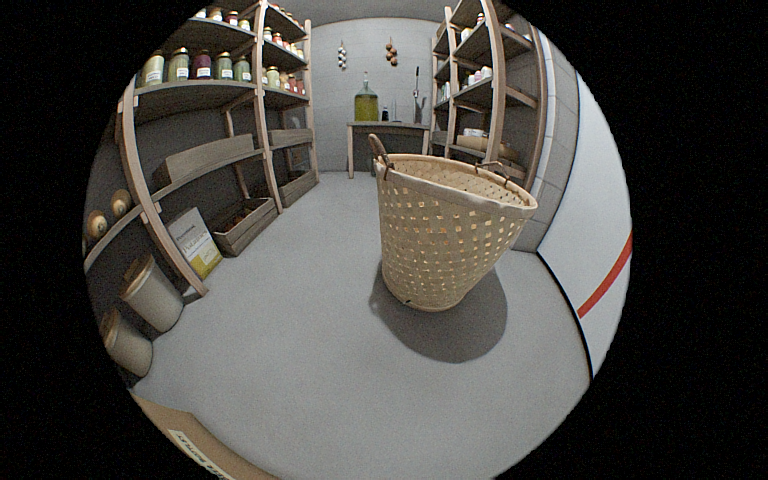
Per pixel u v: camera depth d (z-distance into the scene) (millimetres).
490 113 630
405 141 1436
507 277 465
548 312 282
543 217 437
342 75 1098
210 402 146
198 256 453
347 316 414
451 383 235
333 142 1586
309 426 174
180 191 452
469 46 304
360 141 1532
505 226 180
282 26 368
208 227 643
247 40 257
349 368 296
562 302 278
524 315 318
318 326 387
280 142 783
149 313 189
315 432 163
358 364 305
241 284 487
